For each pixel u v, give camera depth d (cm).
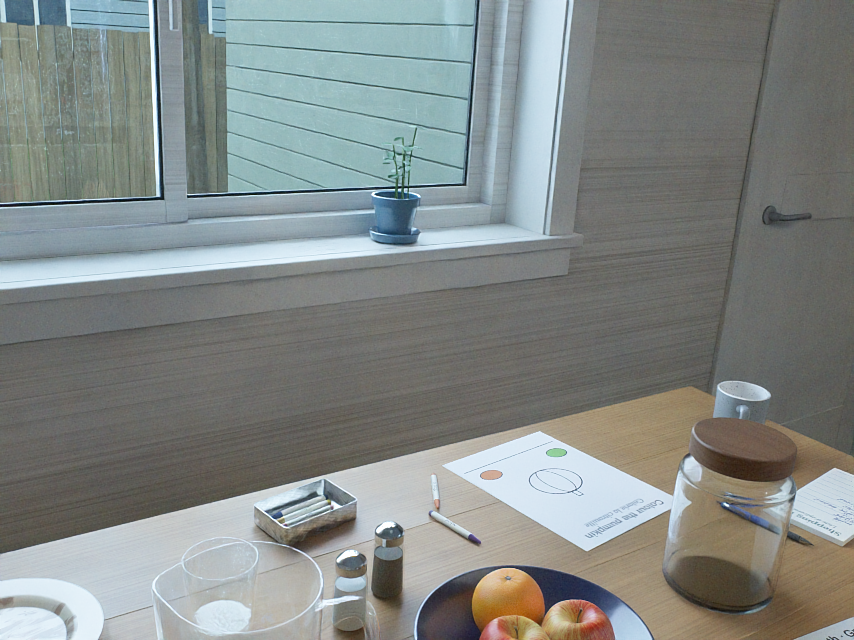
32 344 140.9
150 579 97.2
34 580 92.9
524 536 110.5
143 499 160.2
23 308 137.1
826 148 249.3
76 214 153.2
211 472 166.5
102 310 144.2
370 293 173.2
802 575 105.8
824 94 241.2
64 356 144.3
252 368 164.9
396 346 182.6
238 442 167.9
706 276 234.4
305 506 112.7
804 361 276.6
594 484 124.9
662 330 230.7
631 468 130.7
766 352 262.9
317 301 166.9
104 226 157.7
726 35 211.1
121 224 158.1
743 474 92.1
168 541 104.7
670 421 148.7
